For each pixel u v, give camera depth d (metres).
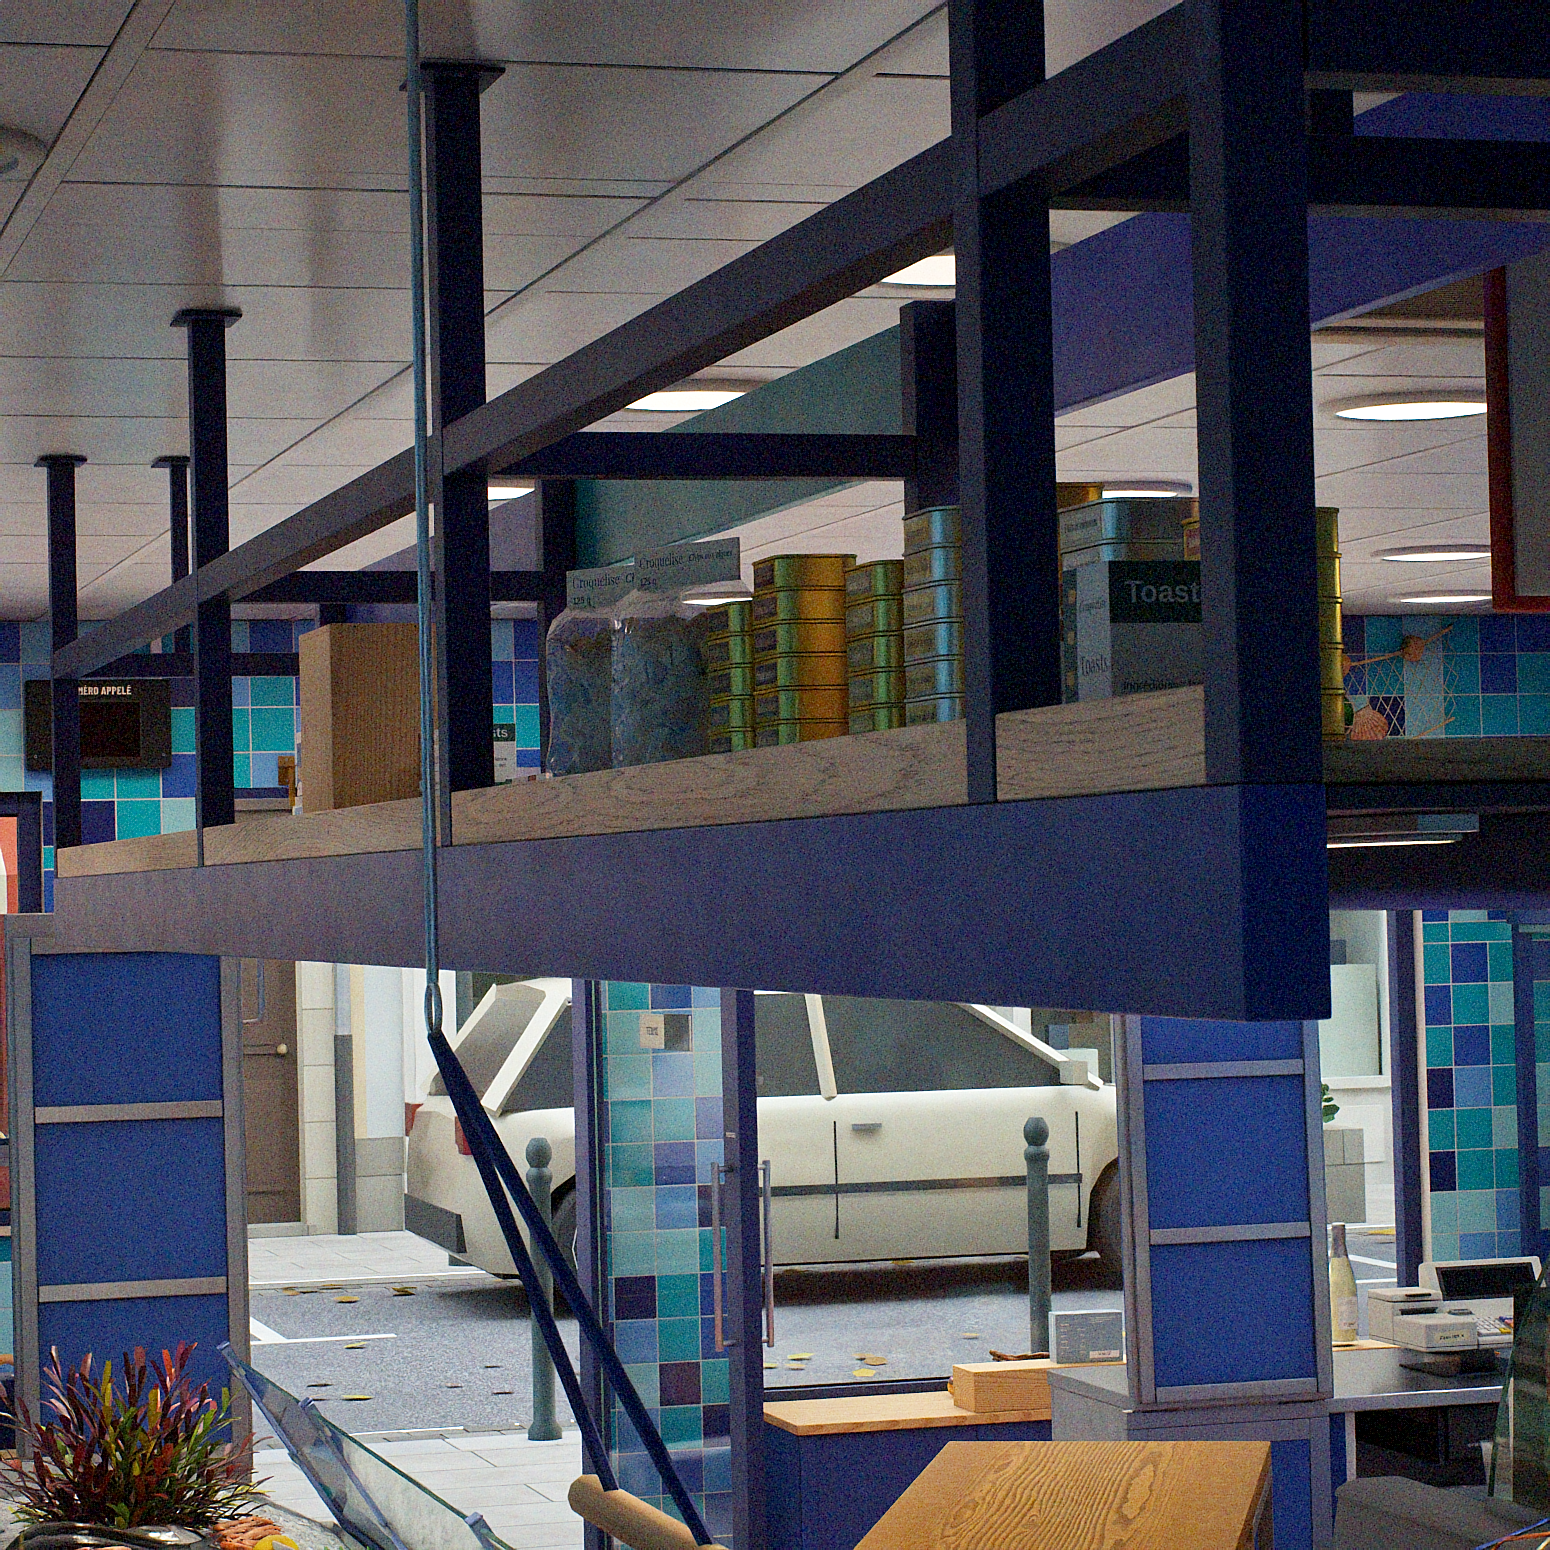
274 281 4.348
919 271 4.301
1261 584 1.677
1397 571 8.932
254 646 9.601
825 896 2.237
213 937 4.469
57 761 6.002
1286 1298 7.363
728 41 3.171
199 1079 6.832
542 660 4.684
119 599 8.862
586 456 3.269
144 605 5.004
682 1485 1.777
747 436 3.309
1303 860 1.678
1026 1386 9.676
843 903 2.205
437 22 3.076
